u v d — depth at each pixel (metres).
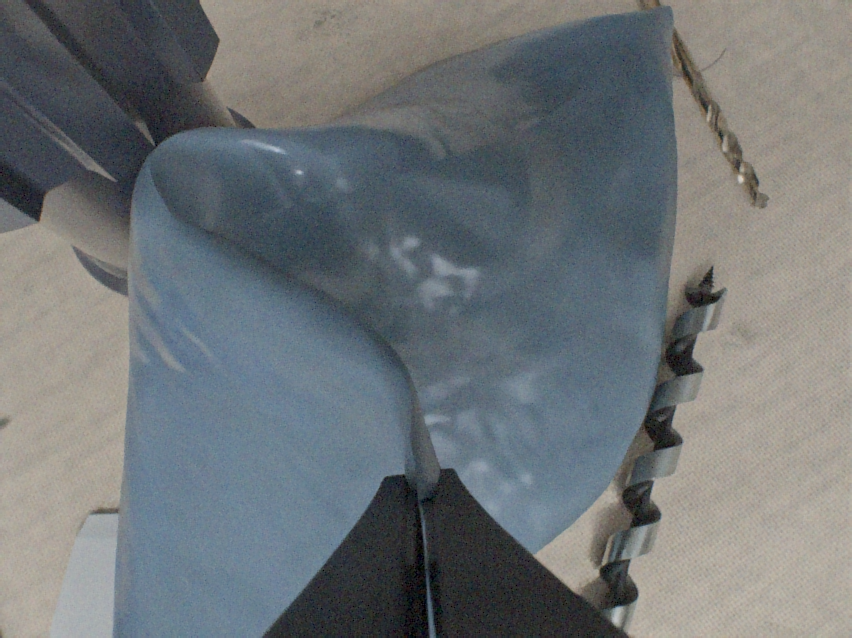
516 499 0.210
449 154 0.178
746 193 0.256
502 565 0.068
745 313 0.245
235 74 0.283
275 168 0.154
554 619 0.057
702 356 0.242
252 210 0.158
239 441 0.149
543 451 0.210
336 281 0.173
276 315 0.118
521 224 0.185
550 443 0.210
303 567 0.152
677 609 0.223
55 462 0.249
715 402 0.238
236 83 0.282
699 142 0.262
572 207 0.201
